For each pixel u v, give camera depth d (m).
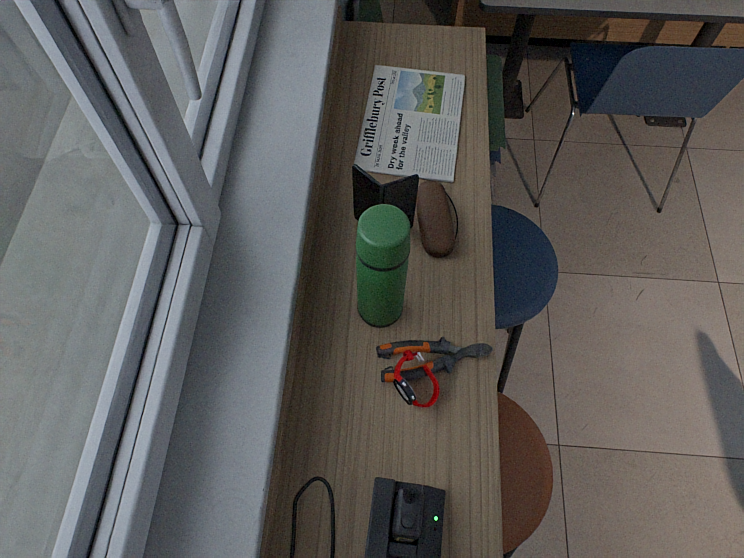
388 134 1.173
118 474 0.652
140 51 0.577
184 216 0.790
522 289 1.343
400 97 1.221
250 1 1.102
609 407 1.978
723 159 2.479
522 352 2.070
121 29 0.535
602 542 1.782
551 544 1.779
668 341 2.091
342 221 1.083
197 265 0.789
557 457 1.900
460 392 0.931
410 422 0.908
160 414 0.690
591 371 2.037
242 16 1.082
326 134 1.177
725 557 1.764
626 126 2.565
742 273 2.221
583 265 2.237
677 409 1.975
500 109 1.832
